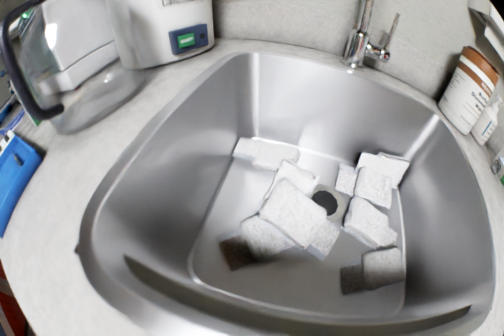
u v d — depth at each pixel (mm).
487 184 119
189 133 216
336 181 373
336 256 281
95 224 102
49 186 120
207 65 250
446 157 203
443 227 182
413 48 219
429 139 253
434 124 230
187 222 260
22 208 101
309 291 249
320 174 384
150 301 79
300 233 256
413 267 226
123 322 68
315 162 404
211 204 339
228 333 74
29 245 81
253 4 287
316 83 296
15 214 95
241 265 275
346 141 367
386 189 320
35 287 61
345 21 255
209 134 270
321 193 356
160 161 174
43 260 78
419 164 289
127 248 135
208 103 242
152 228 180
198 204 287
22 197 109
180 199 229
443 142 213
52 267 77
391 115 277
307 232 256
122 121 170
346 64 282
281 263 279
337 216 324
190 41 241
